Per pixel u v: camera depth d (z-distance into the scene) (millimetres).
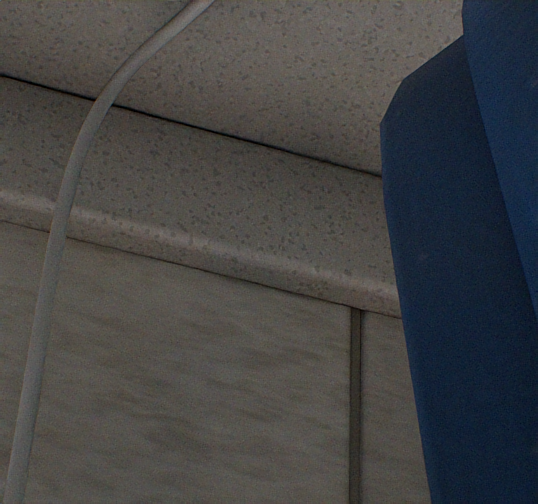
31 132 449
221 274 454
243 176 463
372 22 437
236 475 422
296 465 429
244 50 447
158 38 422
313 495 426
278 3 434
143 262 451
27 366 332
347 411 444
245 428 431
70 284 440
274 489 423
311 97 459
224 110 464
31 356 333
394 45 443
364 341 459
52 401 418
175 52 449
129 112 464
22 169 441
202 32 443
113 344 433
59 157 447
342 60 448
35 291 435
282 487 424
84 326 433
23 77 459
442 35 439
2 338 424
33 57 453
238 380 439
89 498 406
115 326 436
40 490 403
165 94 461
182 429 425
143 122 463
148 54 420
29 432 317
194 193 454
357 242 462
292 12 436
